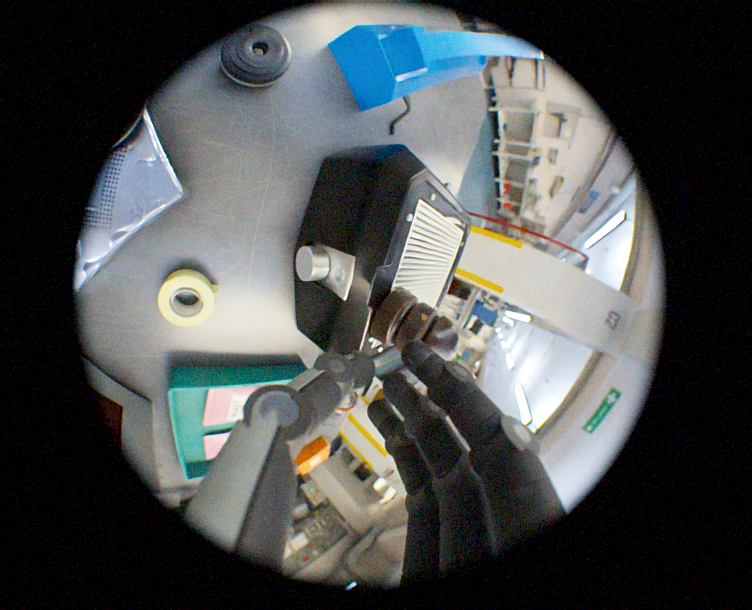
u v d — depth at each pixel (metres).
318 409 0.052
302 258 0.174
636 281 0.616
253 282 0.183
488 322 2.122
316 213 0.178
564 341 2.721
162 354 0.123
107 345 0.069
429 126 0.252
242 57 0.053
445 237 0.251
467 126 0.334
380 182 0.137
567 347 2.482
